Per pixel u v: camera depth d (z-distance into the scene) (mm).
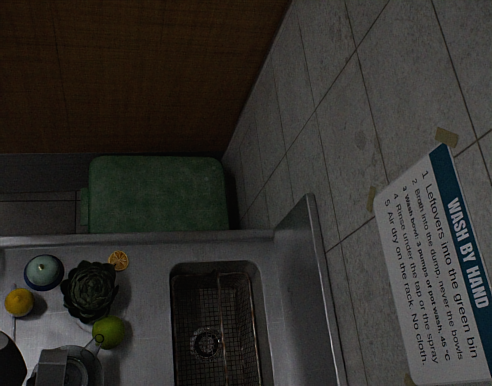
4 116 1503
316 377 1001
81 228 2032
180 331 1310
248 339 1300
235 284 1390
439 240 657
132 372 1056
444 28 649
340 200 945
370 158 835
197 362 1290
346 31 917
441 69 655
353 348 898
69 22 1186
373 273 828
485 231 580
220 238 1207
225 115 1687
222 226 1505
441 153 652
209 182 1544
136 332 1090
